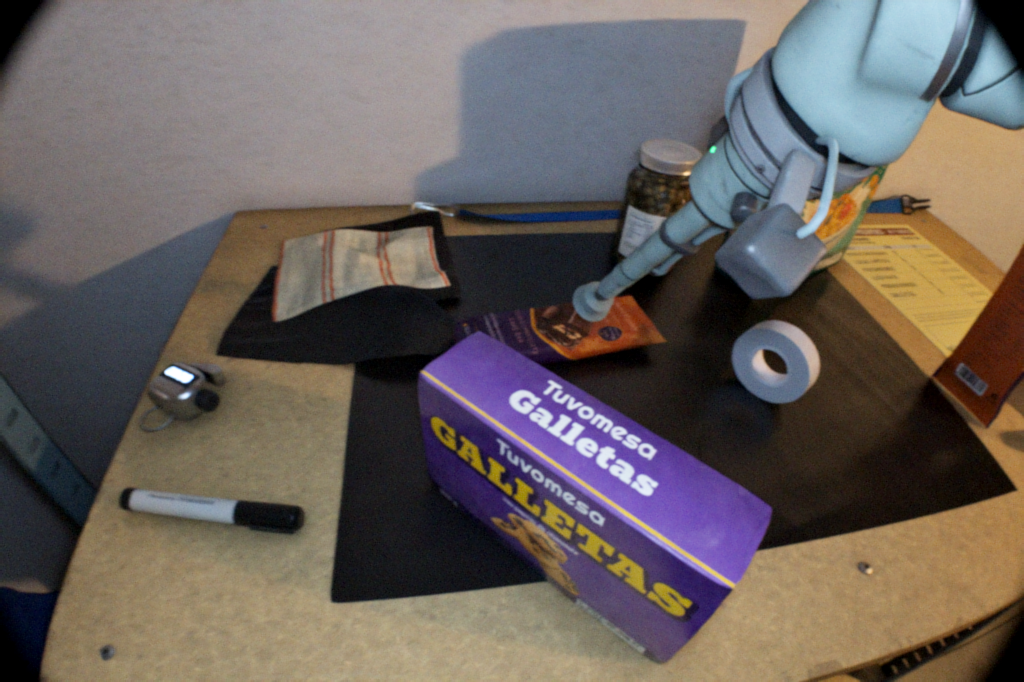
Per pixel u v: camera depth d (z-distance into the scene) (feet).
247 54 1.773
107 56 1.669
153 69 1.740
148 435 1.277
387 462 1.263
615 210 2.322
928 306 1.909
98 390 2.776
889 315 1.849
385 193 2.241
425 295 1.603
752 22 1.924
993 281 2.117
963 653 3.355
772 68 0.616
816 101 0.574
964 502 1.229
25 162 1.854
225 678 0.878
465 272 1.895
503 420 0.888
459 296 1.783
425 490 1.211
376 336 1.526
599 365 1.560
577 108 2.098
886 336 1.746
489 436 0.896
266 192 2.155
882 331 1.767
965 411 1.487
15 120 1.726
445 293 1.731
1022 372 1.270
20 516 2.937
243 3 1.653
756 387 1.483
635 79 2.042
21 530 2.924
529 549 1.029
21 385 2.659
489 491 1.010
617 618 0.940
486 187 2.288
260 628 0.955
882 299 1.927
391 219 2.166
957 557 1.113
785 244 0.525
